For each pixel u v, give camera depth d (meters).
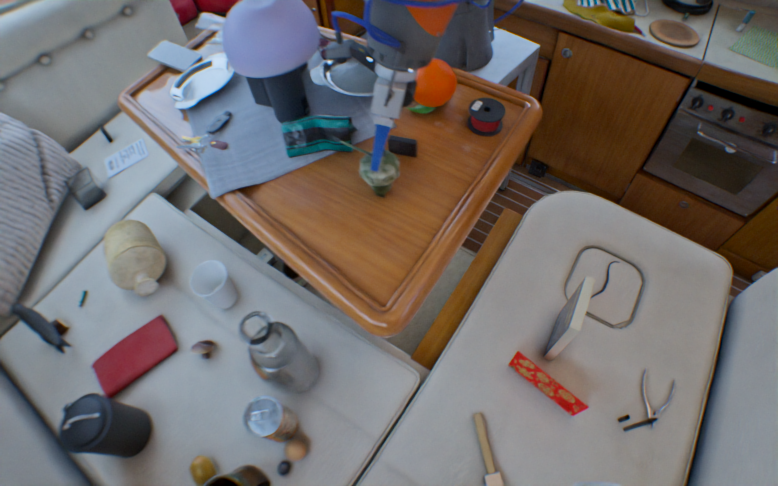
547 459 0.723
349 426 0.787
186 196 1.295
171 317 0.922
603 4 1.312
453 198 0.751
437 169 0.790
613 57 1.314
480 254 1.123
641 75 1.298
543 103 1.637
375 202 0.755
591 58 1.367
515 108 0.876
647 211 1.704
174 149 0.849
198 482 0.697
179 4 1.967
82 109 1.275
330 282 0.655
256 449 0.761
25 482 0.641
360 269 0.683
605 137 1.573
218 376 0.841
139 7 1.296
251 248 1.550
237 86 0.974
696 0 1.289
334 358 0.858
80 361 0.866
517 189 1.926
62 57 1.163
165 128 0.895
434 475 0.724
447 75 0.790
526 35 1.471
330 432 0.778
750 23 1.286
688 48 1.213
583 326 0.864
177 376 0.845
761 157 1.193
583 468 0.707
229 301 0.916
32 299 0.974
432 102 0.815
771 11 1.322
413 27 0.500
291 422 0.742
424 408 0.797
